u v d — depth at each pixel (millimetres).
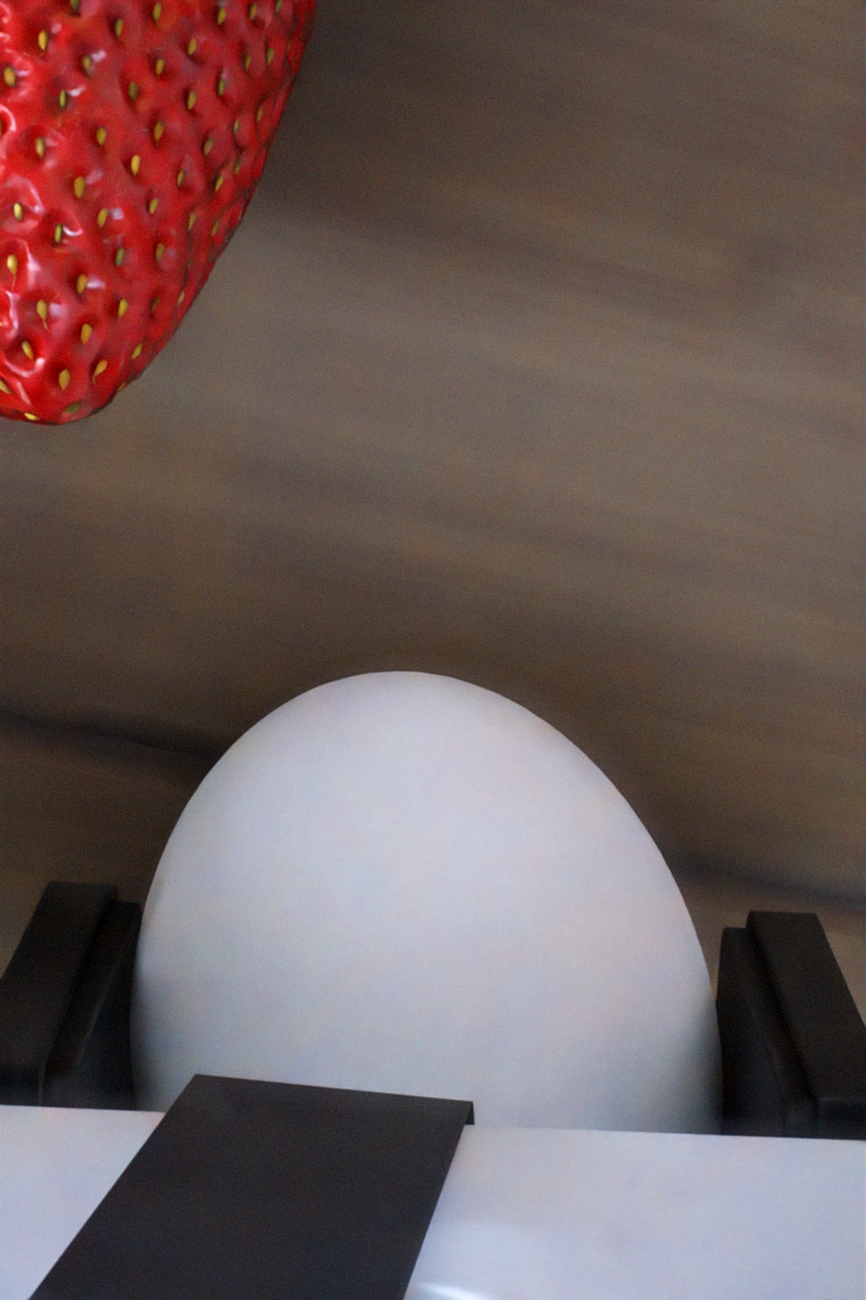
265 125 159
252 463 195
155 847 202
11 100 145
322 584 198
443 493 198
